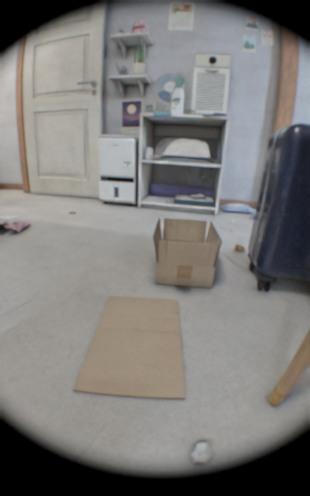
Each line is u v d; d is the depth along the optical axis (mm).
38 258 843
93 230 1189
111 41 1670
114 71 1763
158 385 387
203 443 275
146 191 1893
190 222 875
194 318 577
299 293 706
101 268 802
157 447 286
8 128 2109
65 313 563
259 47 1506
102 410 337
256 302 655
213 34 1531
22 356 420
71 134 1836
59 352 444
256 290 718
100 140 1599
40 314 549
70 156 1910
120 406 347
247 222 1523
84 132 1818
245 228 1383
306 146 519
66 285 685
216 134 1793
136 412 339
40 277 716
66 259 852
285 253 629
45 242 996
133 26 1532
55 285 680
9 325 498
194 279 701
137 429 312
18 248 915
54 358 428
